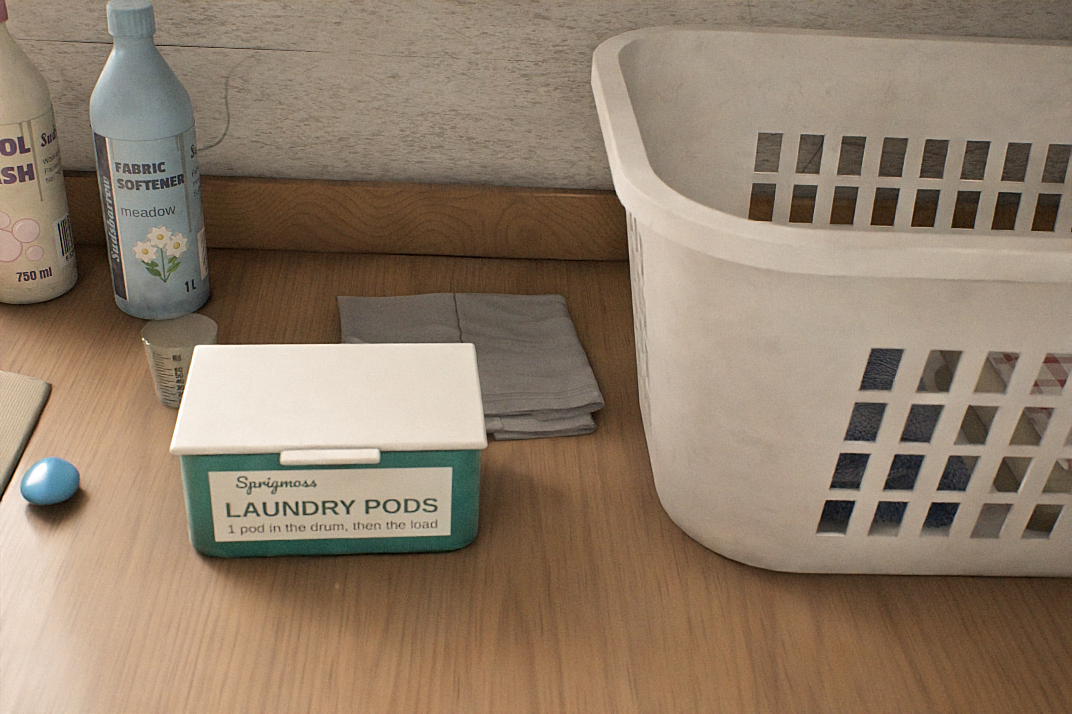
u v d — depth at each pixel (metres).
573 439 0.943
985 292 0.676
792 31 0.962
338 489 0.782
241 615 0.761
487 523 0.851
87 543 0.810
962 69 0.972
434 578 0.800
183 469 0.774
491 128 1.150
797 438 0.743
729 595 0.802
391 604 0.777
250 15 1.087
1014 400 0.728
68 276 1.083
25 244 1.038
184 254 1.037
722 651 0.758
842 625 0.784
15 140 0.993
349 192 1.154
